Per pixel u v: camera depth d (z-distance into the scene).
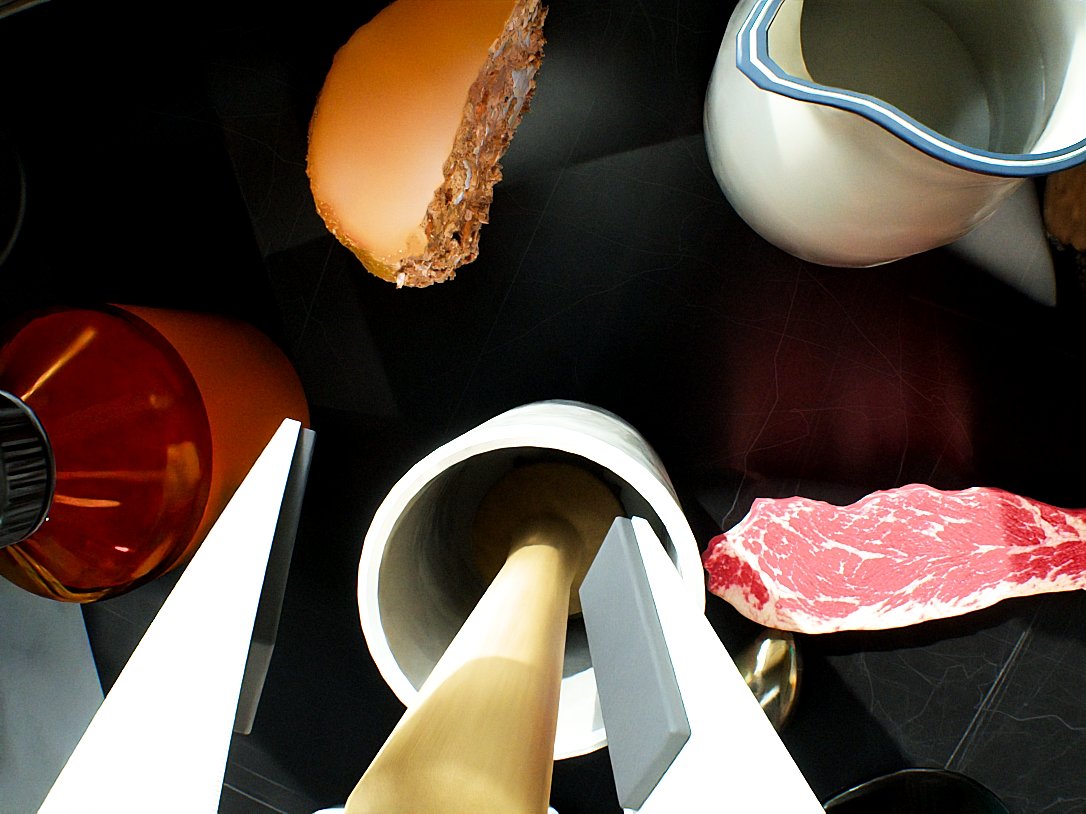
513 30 0.251
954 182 0.172
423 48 0.250
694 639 0.087
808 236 0.239
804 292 0.281
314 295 0.290
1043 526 0.270
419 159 0.246
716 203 0.282
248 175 0.290
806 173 0.206
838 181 0.199
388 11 0.254
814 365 0.282
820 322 0.281
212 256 0.291
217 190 0.290
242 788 0.299
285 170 0.289
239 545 0.074
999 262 0.277
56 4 0.292
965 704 0.283
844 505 0.283
